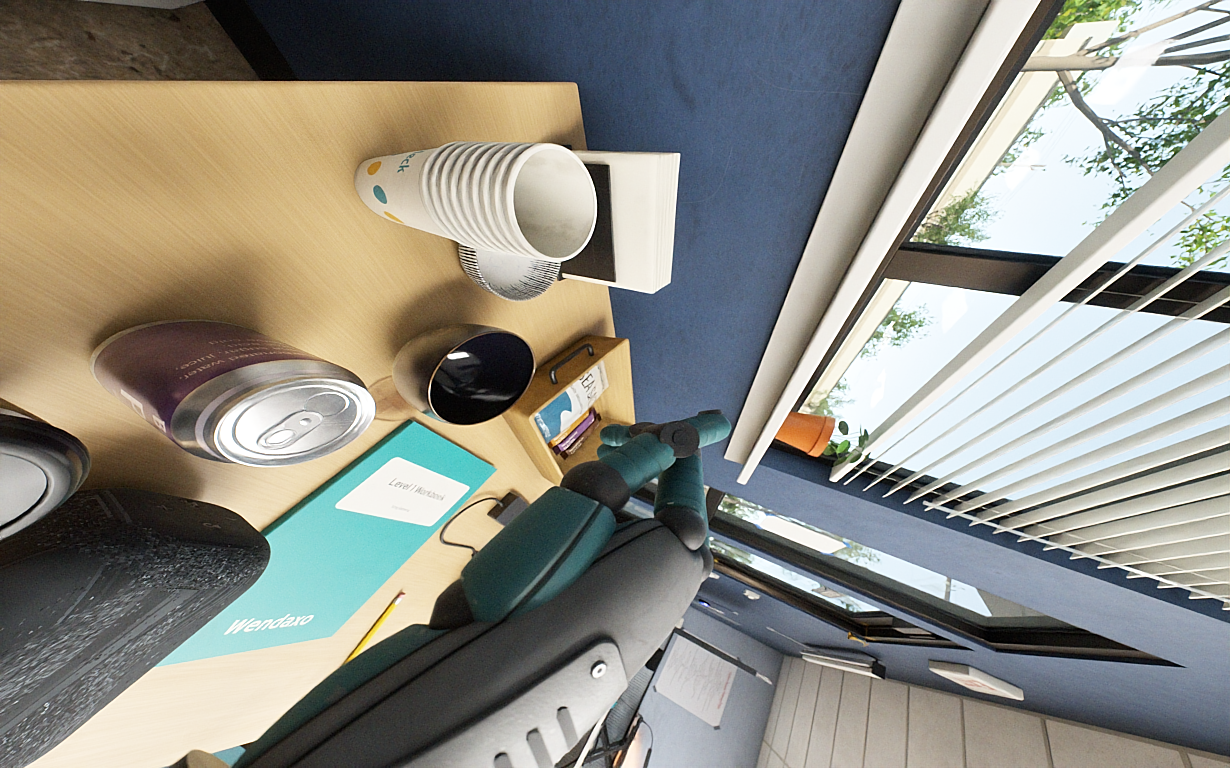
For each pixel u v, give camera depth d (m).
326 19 0.491
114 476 0.193
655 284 0.392
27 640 0.130
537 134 0.326
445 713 0.053
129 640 0.151
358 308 0.260
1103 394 0.485
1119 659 0.944
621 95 0.406
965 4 0.254
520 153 0.170
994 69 0.237
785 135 0.368
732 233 0.477
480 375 0.351
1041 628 1.127
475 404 0.333
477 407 0.330
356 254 0.245
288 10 0.505
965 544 0.820
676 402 0.887
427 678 0.056
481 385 0.349
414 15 0.436
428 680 0.056
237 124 0.178
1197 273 0.375
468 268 0.290
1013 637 1.200
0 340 0.149
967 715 2.002
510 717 0.055
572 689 0.061
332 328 0.251
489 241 0.201
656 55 0.363
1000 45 0.228
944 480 0.739
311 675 0.370
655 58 0.365
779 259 0.477
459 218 0.189
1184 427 0.441
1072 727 1.524
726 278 0.537
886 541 0.979
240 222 0.193
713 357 0.692
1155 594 0.686
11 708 0.131
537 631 0.063
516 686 0.057
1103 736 1.416
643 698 4.705
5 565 0.133
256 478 0.251
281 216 0.205
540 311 0.434
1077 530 0.713
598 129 0.447
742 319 0.586
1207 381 0.411
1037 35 0.306
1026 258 0.428
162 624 0.159
